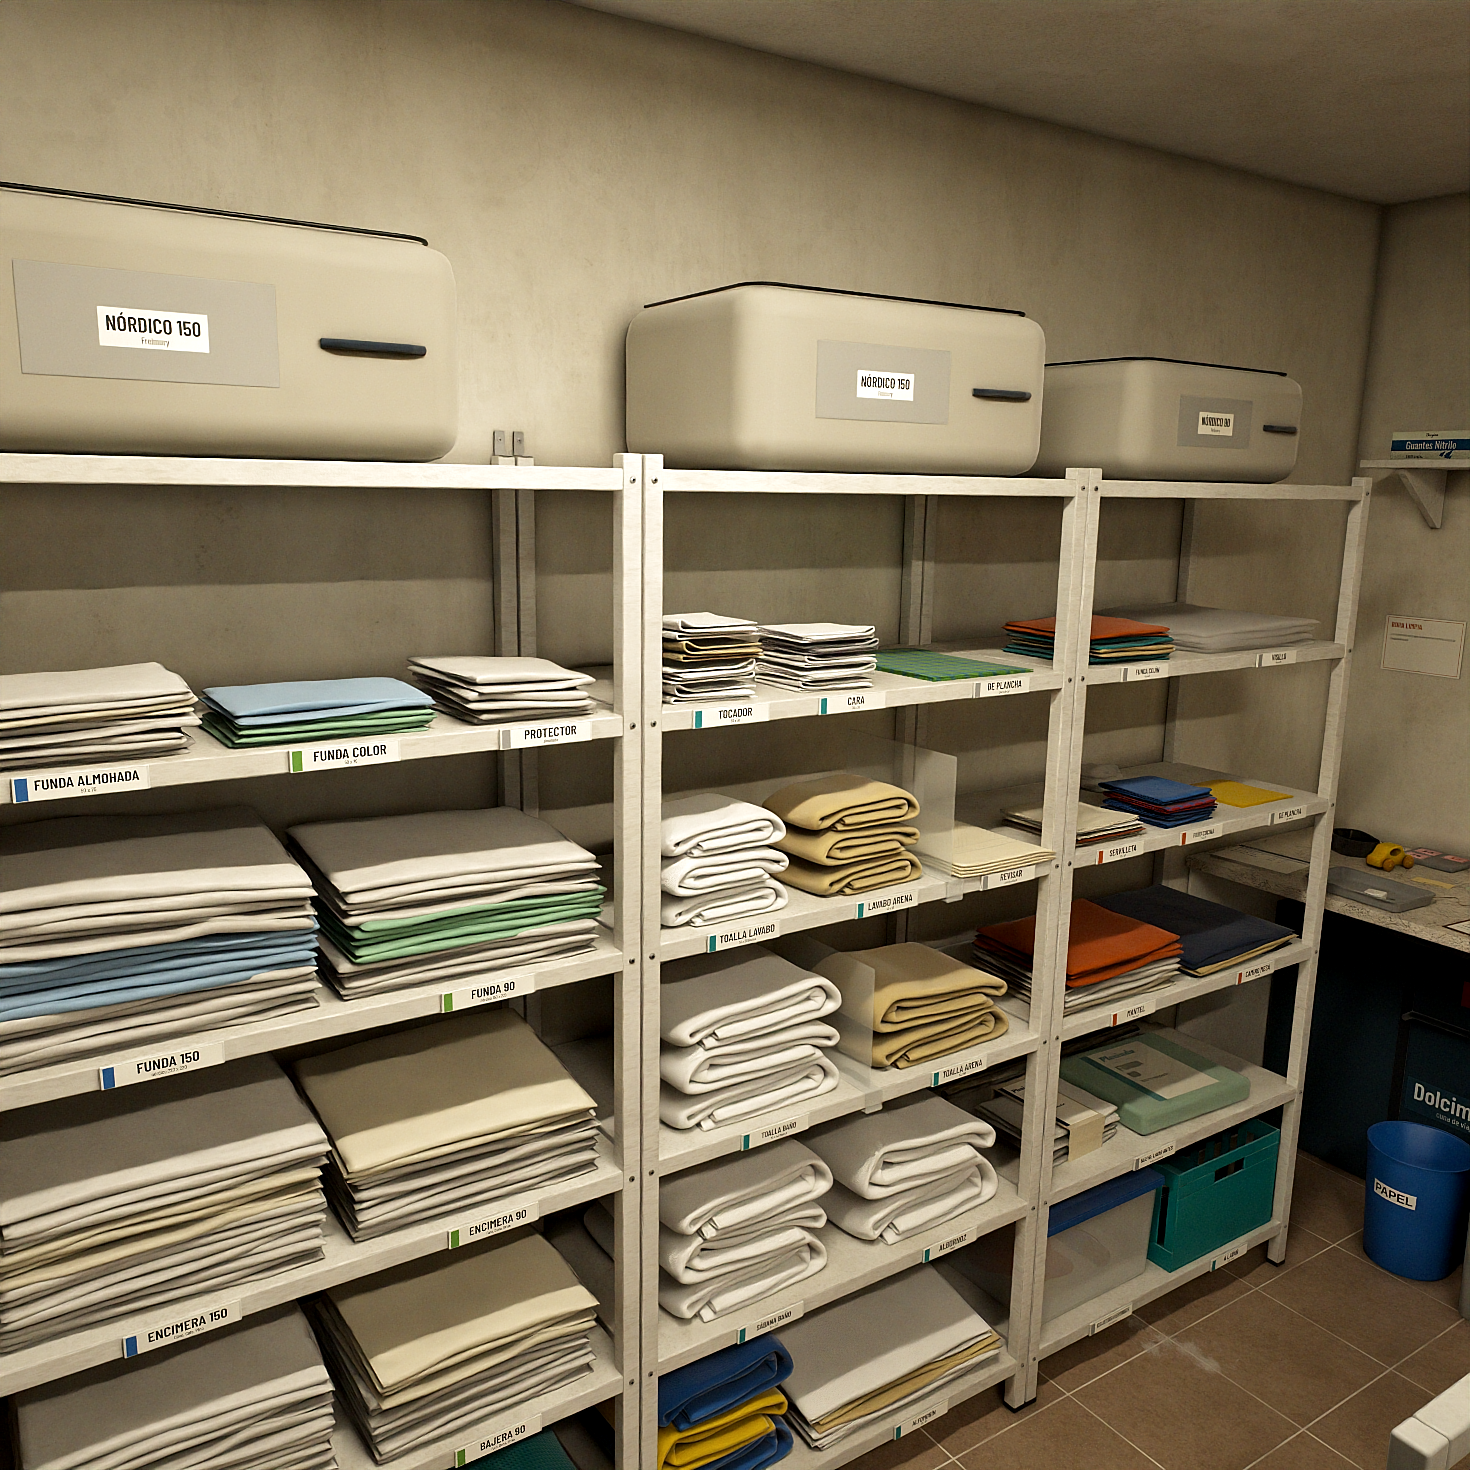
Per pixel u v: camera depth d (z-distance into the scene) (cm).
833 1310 250.7
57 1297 148.2
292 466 144.9
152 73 169.2
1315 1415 254.6
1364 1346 275.5
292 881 155.1
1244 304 305.1
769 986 208.9
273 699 157.0
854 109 232.9
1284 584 334.0
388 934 163.5
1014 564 276.3
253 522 186.2
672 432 199.3
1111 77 230.6
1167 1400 258.1
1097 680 230.1
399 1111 179.0
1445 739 330.0
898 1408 237.9
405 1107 180.1
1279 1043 359.7
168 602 181.5
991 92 240.6
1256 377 246.0
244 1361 171.9
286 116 179.3
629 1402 196.7
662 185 213.8
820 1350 240.8
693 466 199.1
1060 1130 259.1
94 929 144.5
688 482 174.7
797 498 240.6
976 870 219.9
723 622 190.1
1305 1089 354.1
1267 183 302.3
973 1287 274.3
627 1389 196.0
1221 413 238.6
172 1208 154.6
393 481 151.7
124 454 139.8
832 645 198.4
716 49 215.1
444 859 173.0
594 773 225.9
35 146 163.3
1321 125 258.3
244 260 139.7
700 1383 212.2
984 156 252.0
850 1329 245.9
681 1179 210.8
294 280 143.0
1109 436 230.7
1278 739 344.7
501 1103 182.2
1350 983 339.9
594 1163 189.9
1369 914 289.1
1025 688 219.0
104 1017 146.9
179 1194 154.8
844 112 231.7
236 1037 152.6
